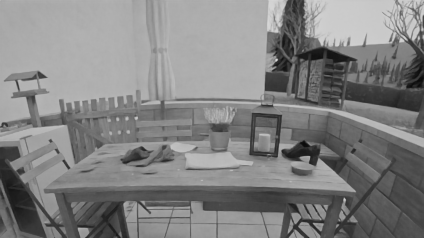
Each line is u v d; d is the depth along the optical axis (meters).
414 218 1.202
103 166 1.180
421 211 1.145
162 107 2.062
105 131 2.525
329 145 2.323
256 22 5.871
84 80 3.919
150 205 2.405
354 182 1.886
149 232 2.035
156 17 1.583
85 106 2.365
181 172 1.078
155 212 2.315
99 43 4.226
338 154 2.143
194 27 5.998
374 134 1.548
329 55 6.526
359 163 1.300
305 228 2.099
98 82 4.466
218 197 1.032
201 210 2.346
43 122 2.343
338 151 2.139
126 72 5.907
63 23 3.077
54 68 3.032
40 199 1.674
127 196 1.036
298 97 8.972
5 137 1.580
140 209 2.366
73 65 3.492
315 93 7.277
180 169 1.111
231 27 5.978
